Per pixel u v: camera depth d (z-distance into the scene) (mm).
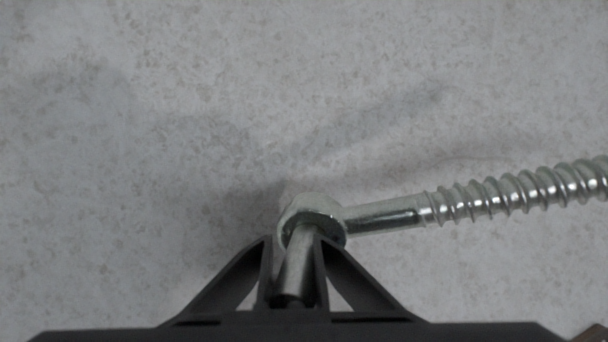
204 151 228
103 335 69
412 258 232
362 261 230
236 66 231
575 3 243
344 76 234
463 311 232
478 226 234
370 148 233
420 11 238
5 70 225
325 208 154
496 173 236
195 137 228
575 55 242
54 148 224
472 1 240
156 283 224
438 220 143
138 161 226
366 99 234
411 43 237
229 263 122
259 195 229
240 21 233
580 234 237
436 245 233
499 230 235
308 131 232
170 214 226
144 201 225
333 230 154
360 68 235
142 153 227
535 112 239
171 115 228
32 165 223
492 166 236
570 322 234
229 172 228
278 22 234
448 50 238
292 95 232
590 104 241
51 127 225
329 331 70
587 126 240
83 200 224
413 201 147
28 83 225
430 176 234
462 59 238
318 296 112
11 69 225
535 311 234
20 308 220
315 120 232
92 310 222
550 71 241
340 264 129
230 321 75
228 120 230
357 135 233
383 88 235
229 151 229
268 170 230
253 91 231
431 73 237
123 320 222
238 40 232
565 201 130
